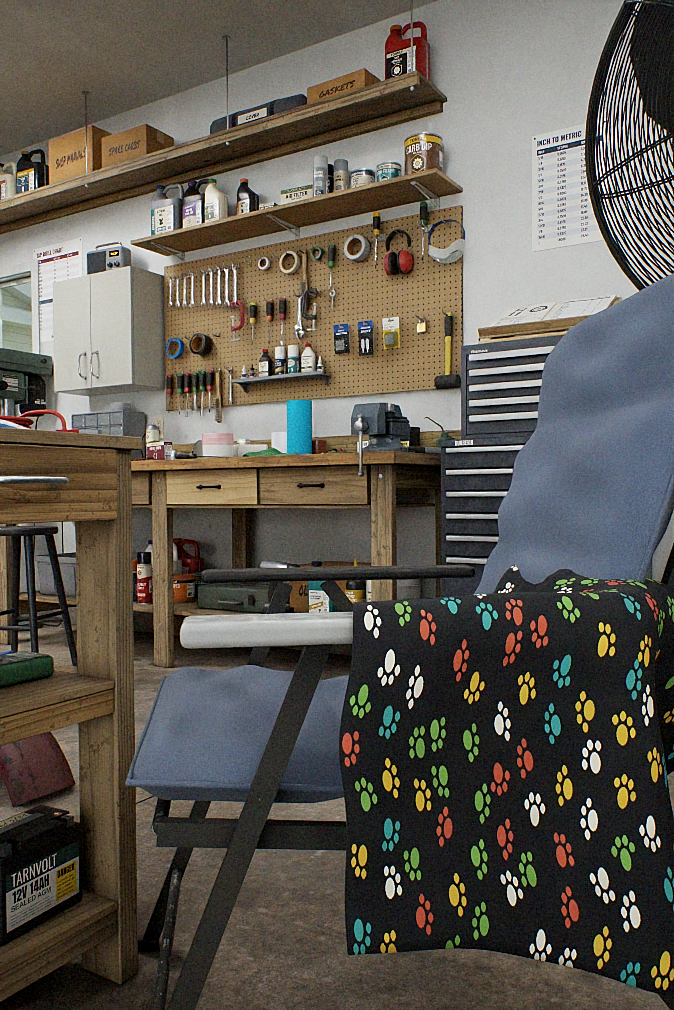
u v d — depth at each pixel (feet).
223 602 11.782
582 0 10.608
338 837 2.905
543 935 2.709
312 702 3.740
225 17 12.049
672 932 2.543
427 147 11.199
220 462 10.971
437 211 11.680
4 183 15.877
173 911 4.071
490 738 2.745
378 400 12.345
